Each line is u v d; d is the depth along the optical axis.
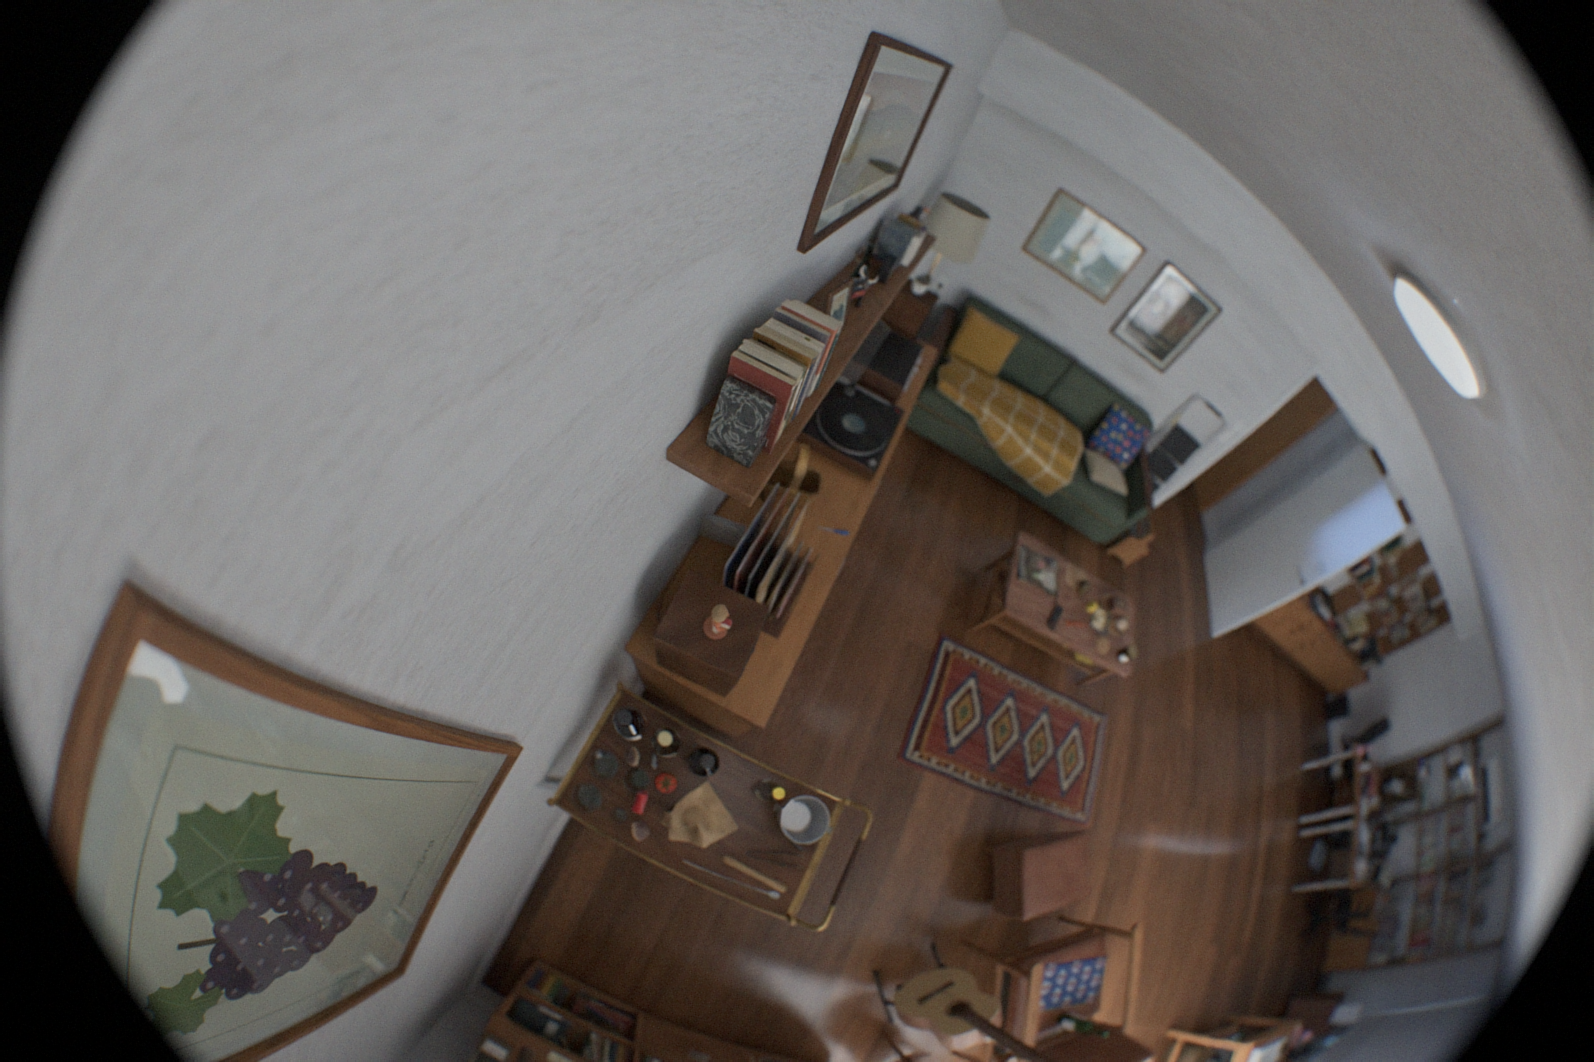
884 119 0.858
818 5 0.373
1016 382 3.303
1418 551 2.094
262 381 0.132
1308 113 0.306
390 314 0.209
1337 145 0.306
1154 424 3.205
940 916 1.698
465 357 0.302
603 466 0.660
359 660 0.290
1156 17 0.412
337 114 0.091
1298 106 0.315
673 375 0.732
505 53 0.156
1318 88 0.218
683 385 0.795
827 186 0.791
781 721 2.049
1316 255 1.199
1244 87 0.428
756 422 0.830
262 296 0.110
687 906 1.487
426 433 0.297
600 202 0.345
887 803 1.964
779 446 0.960
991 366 3.088
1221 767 2.563
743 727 1.497
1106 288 2.651
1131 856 2.044
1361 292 0.911
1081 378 3.031
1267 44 0.229
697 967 1.338
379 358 0.218
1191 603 3.374
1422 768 1.730
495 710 0.624
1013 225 2.642
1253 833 2.293
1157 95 1.022
